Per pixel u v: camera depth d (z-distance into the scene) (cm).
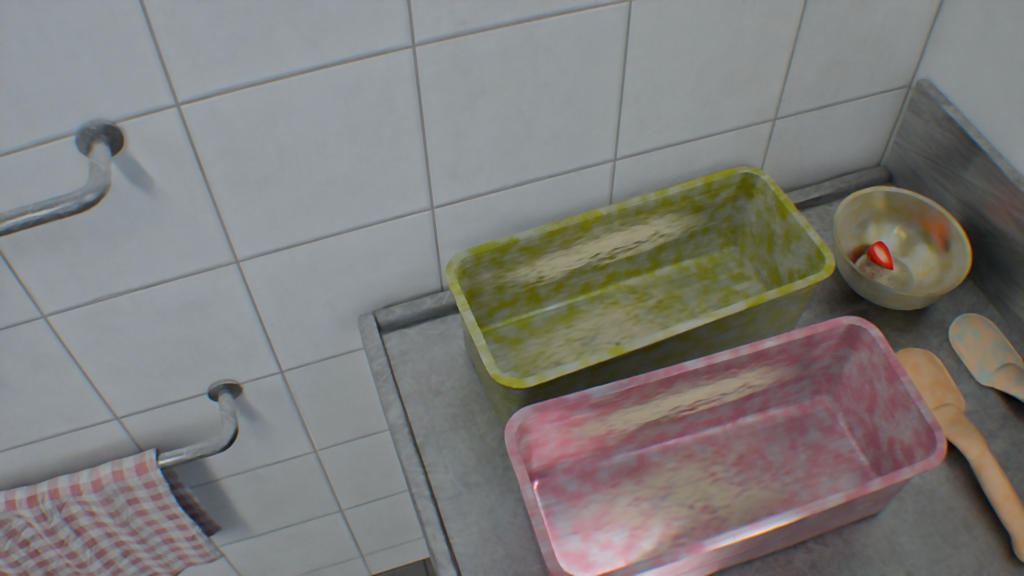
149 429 96.9
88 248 74.0
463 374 87.6
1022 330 87.8
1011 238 86.2
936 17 90.3
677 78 84.2
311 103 71.4
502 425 82.5
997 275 89.8
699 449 81.5
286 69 68.0
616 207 85.8
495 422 84.0
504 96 78.4
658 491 78.8
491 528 76.9
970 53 86.9
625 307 92.6
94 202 61.3
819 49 88.0
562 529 76.6
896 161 102.3
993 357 86.3
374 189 81.4
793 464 80.1
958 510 76.2
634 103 84.8
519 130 82.2
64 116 63.4
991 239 89.4
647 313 92.0
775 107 92.7
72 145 65.6
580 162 88.6
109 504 89.7
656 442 81.6
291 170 76.1
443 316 92.4
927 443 69.7
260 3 62.7
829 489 78.2
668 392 75.1
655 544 75.4
